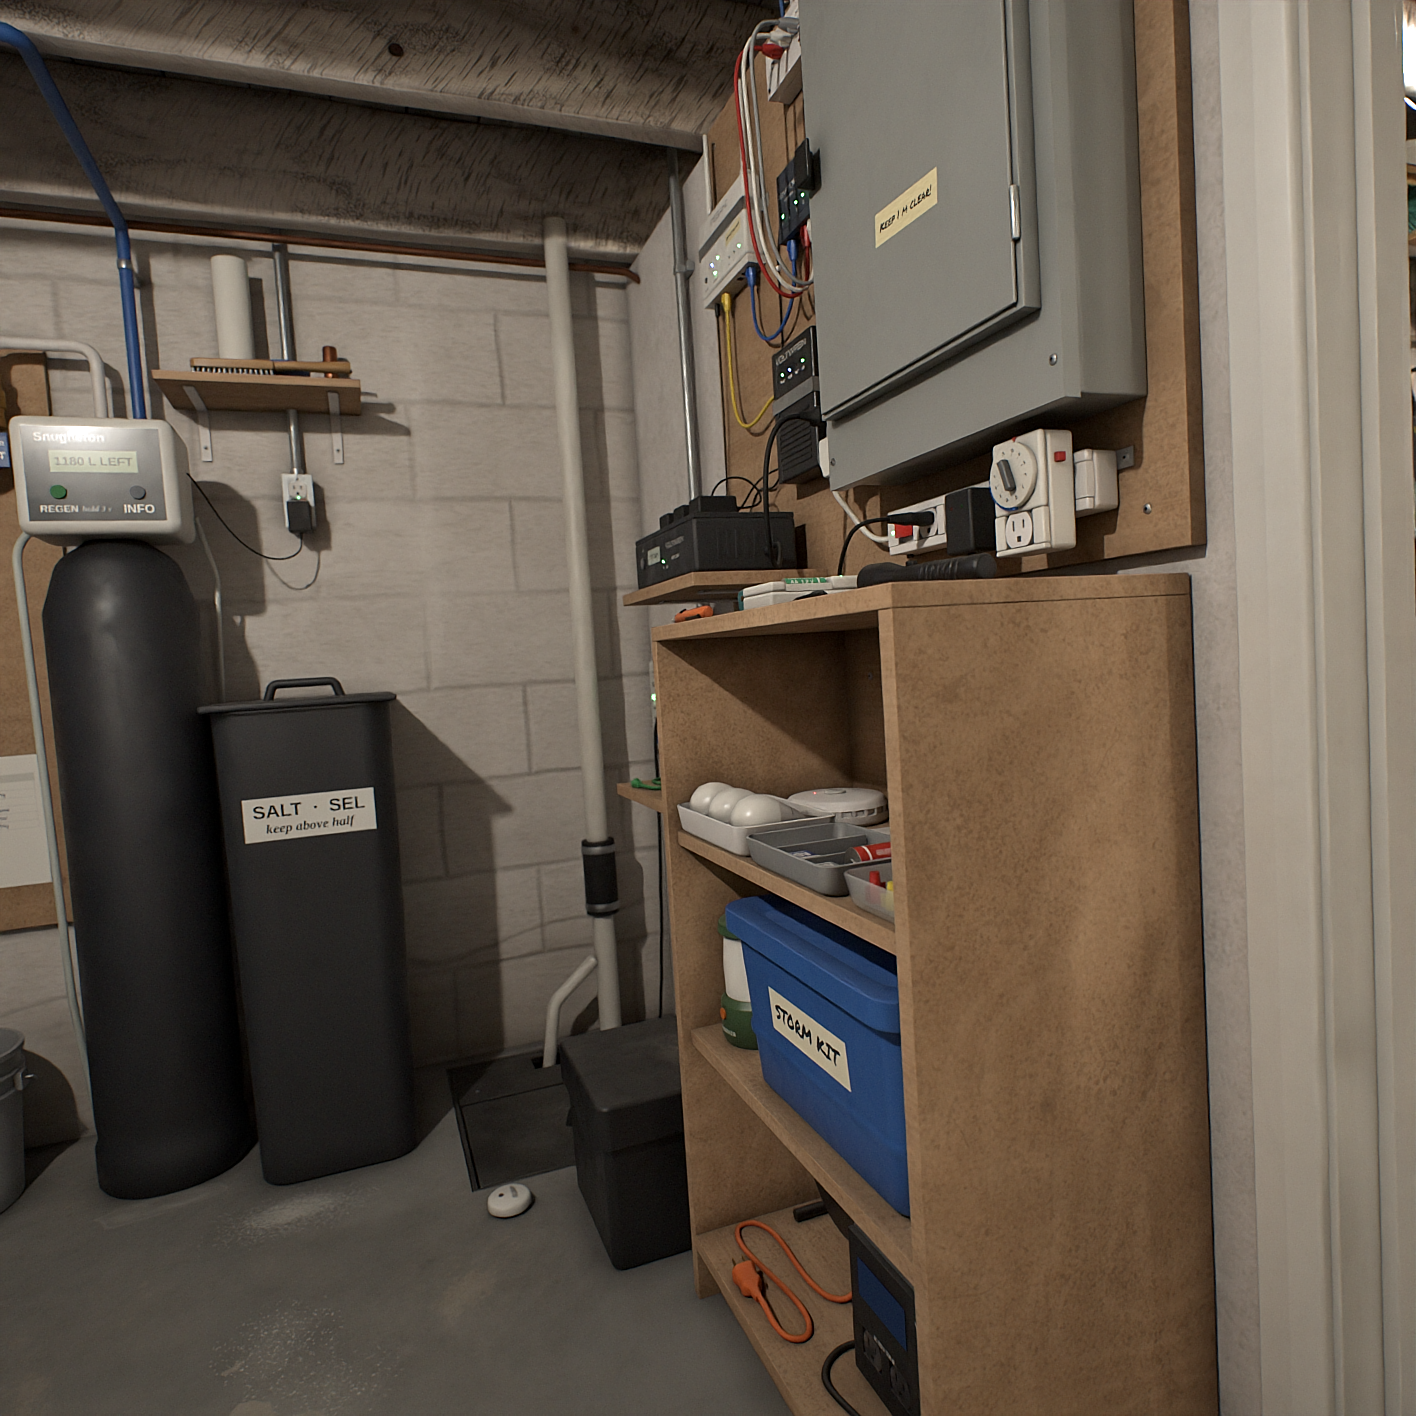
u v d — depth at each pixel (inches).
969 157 29.26
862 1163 31.49
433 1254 51.65
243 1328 46.65
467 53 54.85
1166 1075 28.91
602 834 76.71
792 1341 38.59
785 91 47.85
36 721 61.88
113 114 63.58
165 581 60.01
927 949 25.54
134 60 49.65
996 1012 26.46
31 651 61.50
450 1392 41.62
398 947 62.07
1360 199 24.80
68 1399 42.65
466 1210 55.70
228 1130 62.12
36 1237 55.75
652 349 75.67
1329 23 24.36
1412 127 82.22
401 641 75.28
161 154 64.69
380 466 74.31
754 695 46.72
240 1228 55.33
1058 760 27.00
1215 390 27.43
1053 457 29.77
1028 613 26.46
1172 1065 28.99
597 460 80.73
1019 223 27.58
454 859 77.30
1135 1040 28.40
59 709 57.84
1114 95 28.03
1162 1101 28.88
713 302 58.58
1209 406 27.67
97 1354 45.46
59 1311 48.85
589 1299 47.16
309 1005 59.62
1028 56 27.51
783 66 46.70
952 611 25.51
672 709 45.15
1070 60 27.40
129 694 57.85
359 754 60.05
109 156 63.60
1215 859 28.73
